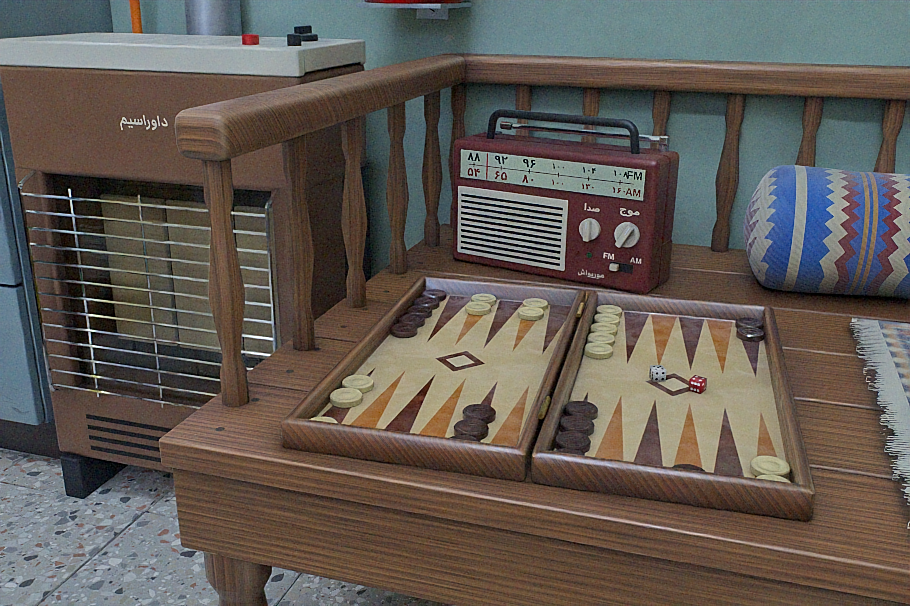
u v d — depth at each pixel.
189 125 0.701
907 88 1.124
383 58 1.376
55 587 1.222
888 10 1.151
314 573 0.752
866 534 0.618
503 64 1.269
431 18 1.328
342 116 0.900
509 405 0.789
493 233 1.175
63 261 1.318
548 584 0.684
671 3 1.227
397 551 0.718
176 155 1.179
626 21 1.252
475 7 1.309
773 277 1.078
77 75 1.185
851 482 0.683
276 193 1.144
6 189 1.321
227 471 0.728
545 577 0.683
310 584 1.231
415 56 1.360
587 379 0.843
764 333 0.941
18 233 1.351
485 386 0.827
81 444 1.401
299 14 1.395
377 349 0.908
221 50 1.110
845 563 0.591
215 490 0.756
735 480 0.636
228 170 0.731
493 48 1.320
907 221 1.009
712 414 0.776
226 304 0.760
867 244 1.019
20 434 1.556
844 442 0.744
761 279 1.106
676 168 1.093
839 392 0.835
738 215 1.290
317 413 0.770
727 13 1.209
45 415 1.453
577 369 0.861
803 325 1.001
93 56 1.169
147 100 1.165
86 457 1.420
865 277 1.041
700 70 1.192
